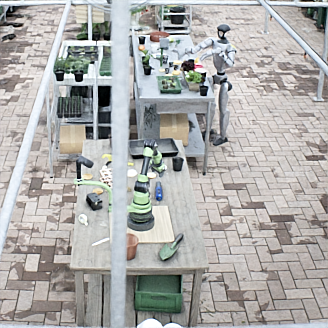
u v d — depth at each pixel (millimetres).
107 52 6892
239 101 7390
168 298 3585
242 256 4523
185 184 4074
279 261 4440
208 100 5381
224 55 5794
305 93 7592
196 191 5448
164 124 5803
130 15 8978
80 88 7069
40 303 4085
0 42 9863
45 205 5283
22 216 5127
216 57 6063
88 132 6472
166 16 9990
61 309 4031
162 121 5868
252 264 4423
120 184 1056
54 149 6286
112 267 1140
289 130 6594
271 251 4561
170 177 4168
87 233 3566
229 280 4263
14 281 4310
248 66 8591
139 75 5933
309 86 7827
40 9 11884
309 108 7151
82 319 3460
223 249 4619
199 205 5228
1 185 5610
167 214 3718
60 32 3174
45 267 4465
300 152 6091
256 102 7358
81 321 3467
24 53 9300
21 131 6703
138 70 6067
